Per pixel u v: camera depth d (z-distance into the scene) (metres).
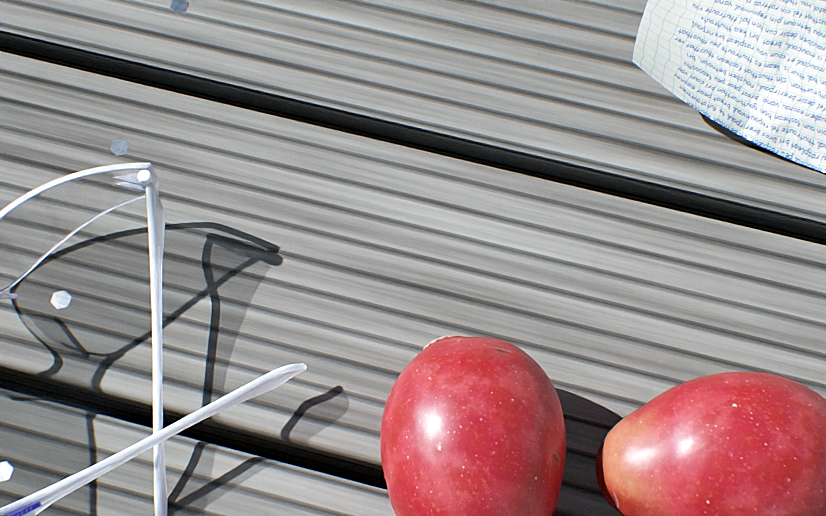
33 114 0.543
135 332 0.508
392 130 0.544
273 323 0.509
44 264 0.519
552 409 0.451
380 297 0.512
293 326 0.508
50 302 0.513
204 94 0.559
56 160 0.535
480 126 0.538
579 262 0.516
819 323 0.506
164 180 0.531
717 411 0.440
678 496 0.438
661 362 0.501
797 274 0.513
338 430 0.494
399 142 0.552
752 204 0.525
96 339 0.507
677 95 0.524
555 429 0.449
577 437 0.491
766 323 0.506
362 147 0.535
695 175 0.529
